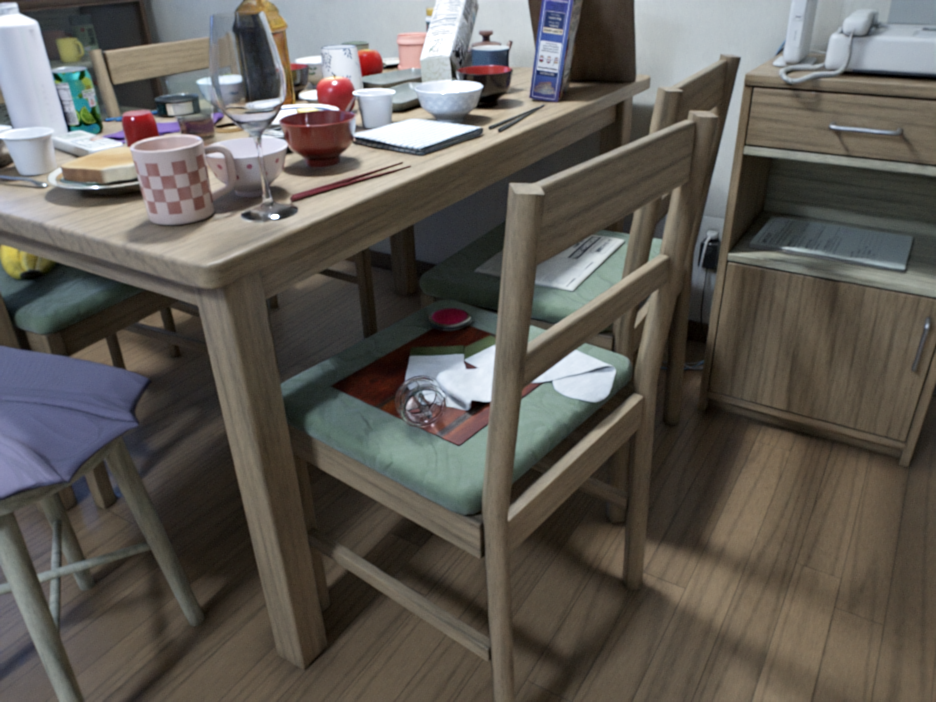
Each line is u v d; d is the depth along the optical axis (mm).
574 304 1270
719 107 1345
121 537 1419
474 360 1101
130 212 931
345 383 1058
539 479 923
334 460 1006
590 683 1113
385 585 1058
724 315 1610
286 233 849
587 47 1620
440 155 1136
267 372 919
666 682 1110
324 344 2088
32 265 1433
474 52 1541
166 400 1850
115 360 1920
